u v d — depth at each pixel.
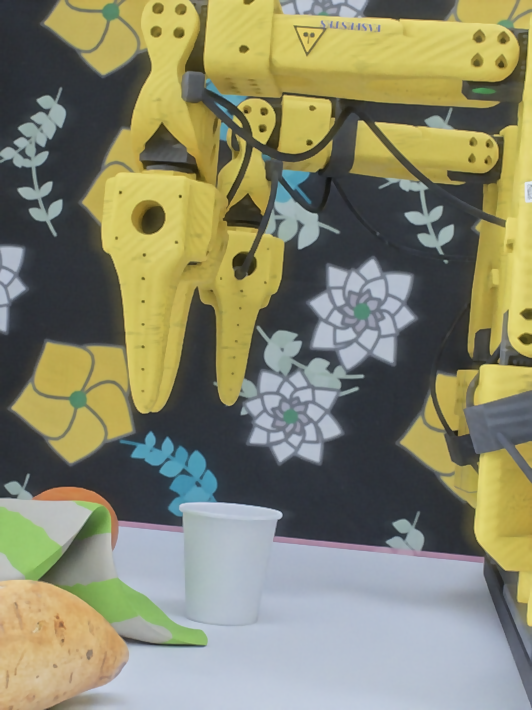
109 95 1.069
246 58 0.536
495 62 0.527
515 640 0.655
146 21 0.540
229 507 0.737
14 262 1.077
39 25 1.079
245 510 0.736
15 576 0.589
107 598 0.615
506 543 0.527
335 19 0.534
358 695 0.563
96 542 0.616
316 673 0.598
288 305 1.044
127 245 0.531
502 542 0.526
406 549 1.027
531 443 0.529
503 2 1.026
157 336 0.539
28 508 0.623
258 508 0.733
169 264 0.529
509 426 0.515
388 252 1.034
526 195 0.516
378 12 1.039
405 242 1.032
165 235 0.529
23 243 1.077
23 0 1.081
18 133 1.079
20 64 1.080
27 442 1.072
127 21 1.068
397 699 0.561
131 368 0.546
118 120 1.068
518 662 0.630
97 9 1.072
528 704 0.571
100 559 0.613
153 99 0.539
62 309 1.071
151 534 1.027
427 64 0.528
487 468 0.527
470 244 1.025
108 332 1.065
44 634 0.475
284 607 0.758
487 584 0.890
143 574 0.833
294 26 0.534
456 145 0.753
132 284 0.533
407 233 1.032
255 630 0.685
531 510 0.540
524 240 0.512
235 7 0.537
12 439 1.074
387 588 0.857
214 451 1.050
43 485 1.070
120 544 0.958
